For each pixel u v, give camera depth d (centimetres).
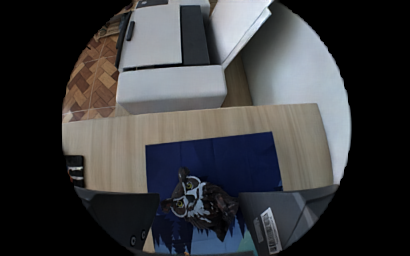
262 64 34.8
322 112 18.7
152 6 33.4
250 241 13.5
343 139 15.1
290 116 17.9
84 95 104.8
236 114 17.3
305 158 16.6
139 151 15.1
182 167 15.0
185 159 15.2
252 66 40.7
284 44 25.1
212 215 10.5
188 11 34.5
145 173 14.5
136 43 29.2
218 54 35.2
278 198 6.0
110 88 108.5
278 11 23.9
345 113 14.5
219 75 29.5
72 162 13.4
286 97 27.1
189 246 12.9
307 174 16.1
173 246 12.7
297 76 23.2
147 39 29.8
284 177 15.8
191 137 16.0
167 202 11.5
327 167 16.6
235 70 45.2
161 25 31.3
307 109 18.6
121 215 5.7
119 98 26.3
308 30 17.9
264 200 7.4
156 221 13.3
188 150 15.5
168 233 13.1
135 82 27.4
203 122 16.6
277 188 15.3
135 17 31.7
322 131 17.9
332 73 15.7
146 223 8.7
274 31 27.3
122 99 26.4
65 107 100.1
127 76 27.6
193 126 16.4
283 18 23.2
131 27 29.6
